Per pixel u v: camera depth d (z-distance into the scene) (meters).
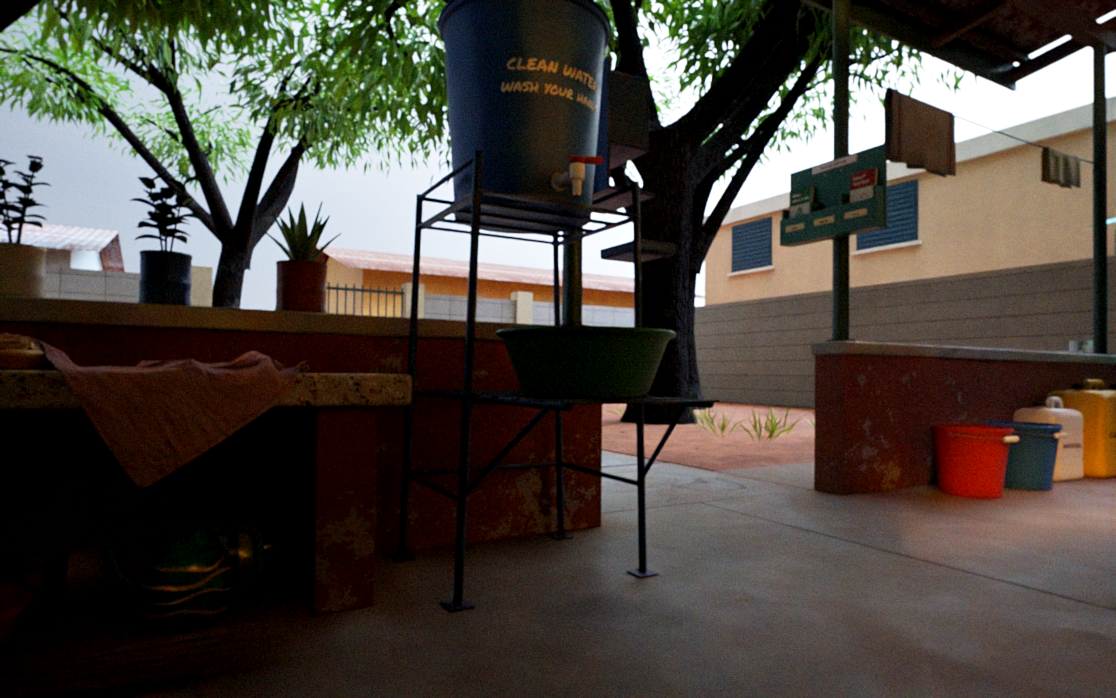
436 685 0.922
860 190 2.392
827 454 2.487
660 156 5.868
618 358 1.129
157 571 1.088
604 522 1.944
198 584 1.098
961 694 0.912
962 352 2.807
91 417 0.987
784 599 1.292
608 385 1.142
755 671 0.976
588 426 1.874
